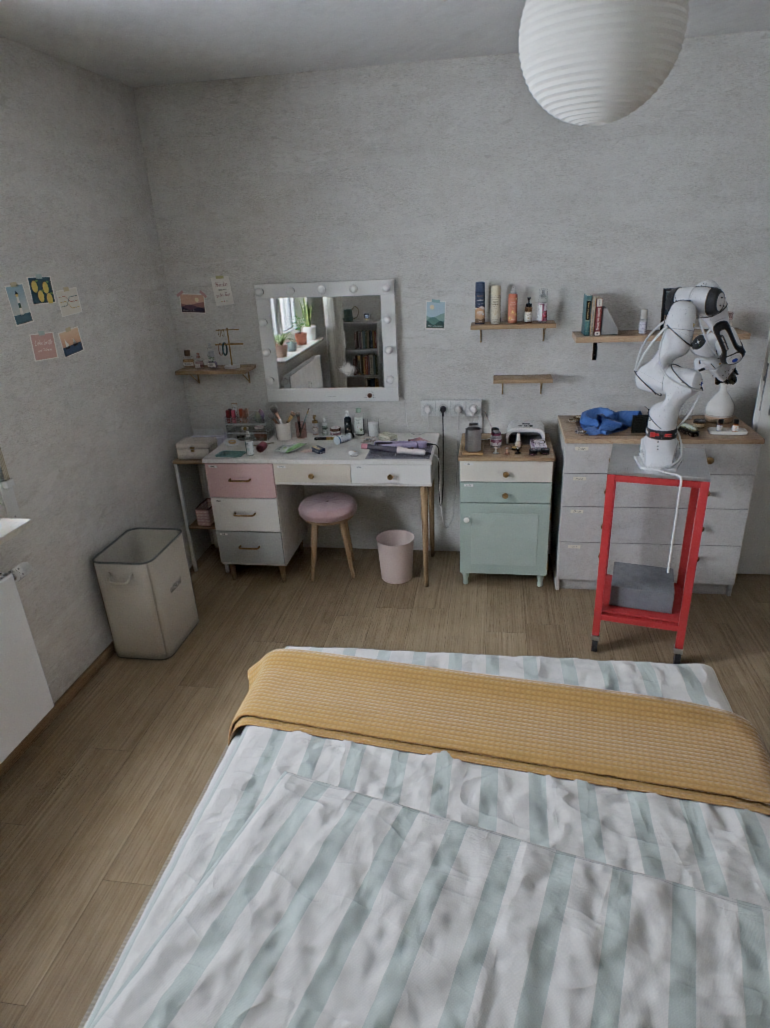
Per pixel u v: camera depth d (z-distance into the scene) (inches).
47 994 67.17
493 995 43.11
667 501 125.18
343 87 120.65
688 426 121.10
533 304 130.92
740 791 58.50
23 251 97.91
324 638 124.58
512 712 69.51
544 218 124.38
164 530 125.55
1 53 92.81
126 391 126.06
